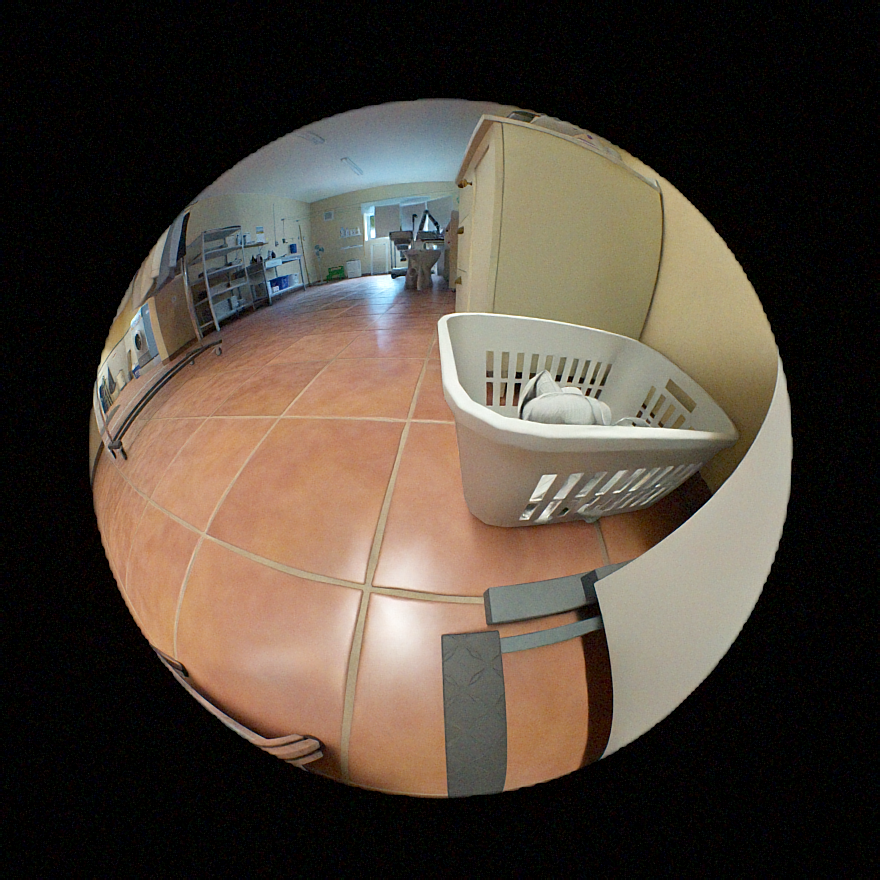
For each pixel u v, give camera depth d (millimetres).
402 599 313
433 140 1427
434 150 1814
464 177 565
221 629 216
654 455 231
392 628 280
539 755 102
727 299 166
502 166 254
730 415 260
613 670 136
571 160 193
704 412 305
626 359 505
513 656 247
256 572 314
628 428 186
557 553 362
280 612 273
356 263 5003
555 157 200
